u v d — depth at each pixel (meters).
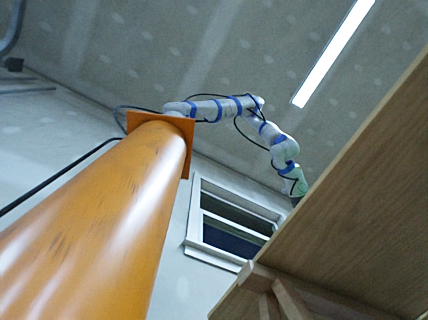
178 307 0.838
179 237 1.179
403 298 0.701
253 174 2.710
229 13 2.007
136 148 0.256
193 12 1.996
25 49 2.079
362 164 0.495
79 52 2.103
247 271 0.584
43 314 0.085
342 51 2.164
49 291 0.092
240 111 0.855
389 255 0.618
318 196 0.527
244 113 0.955
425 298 0.706
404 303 0.713
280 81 2.267
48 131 1.405
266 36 2.092
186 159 0.450
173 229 1.210
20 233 0.116
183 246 1.136
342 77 2.266
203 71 2.207
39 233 0.116
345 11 2.025
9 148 1.104
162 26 2.034
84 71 2.174
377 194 0.530
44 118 1.515
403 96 0.434
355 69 2.237
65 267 0.103
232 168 2.668
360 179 0.511
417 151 0.485
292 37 2.102
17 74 1.908
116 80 2.218
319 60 1.959
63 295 0.094
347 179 0.510
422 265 0.639
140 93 2.278
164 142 0.316
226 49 2.130
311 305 0.631
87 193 0.156
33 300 0.087
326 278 0.650
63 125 1.563
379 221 0.565
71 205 0.141
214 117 0.781
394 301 0.706
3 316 0.078
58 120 1.588
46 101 1.748
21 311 0.082
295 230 0.569
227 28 2.056
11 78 1.676
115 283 0.115
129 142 0.274
